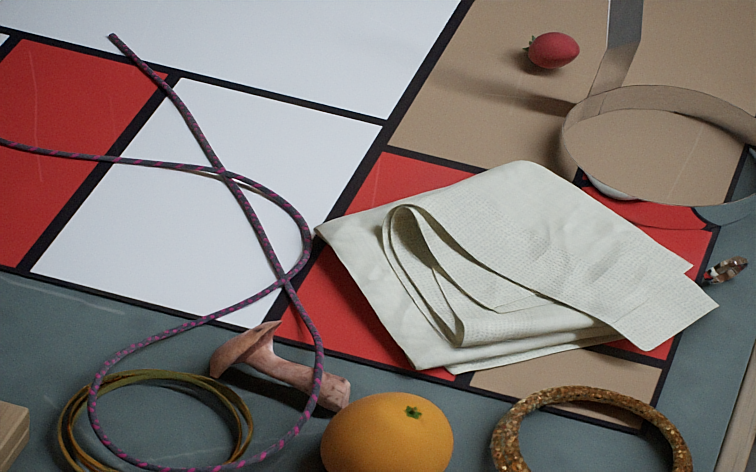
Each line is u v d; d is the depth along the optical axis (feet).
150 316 2.649
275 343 2.635
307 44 3.153
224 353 2.502
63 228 2.757
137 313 2.651
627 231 2.788
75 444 2.418
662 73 3.197
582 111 3.048
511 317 2.627
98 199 2.812
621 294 2.690
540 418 2.582
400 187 2.904
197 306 2.666
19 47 3.066
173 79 3.046
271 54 3.122
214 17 3.183
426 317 2.654
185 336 2.627
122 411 2.512
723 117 3.082
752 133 3.050
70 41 3.092
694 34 3.292
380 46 3.170
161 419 2.509
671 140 3.062
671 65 3.217
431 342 2.615
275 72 3.087
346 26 3.203
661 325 2.671
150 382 2.556
